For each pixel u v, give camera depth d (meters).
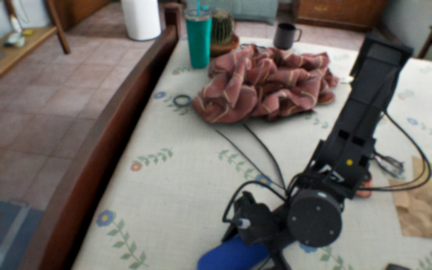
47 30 1.729
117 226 0.469
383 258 0.430
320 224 0.264
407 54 0.363
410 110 0.766
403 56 0.371
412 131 0.685
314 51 1.012
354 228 0.476
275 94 0.649
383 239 0.457
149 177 0.552
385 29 2.423
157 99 0.753
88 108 1.489
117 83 1.681
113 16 2.579
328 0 2.251
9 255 0.581
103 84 1.670
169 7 1.041
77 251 0.487
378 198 0.524
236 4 2.315
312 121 0.699
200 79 0.833
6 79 1.721
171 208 0.501
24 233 0.630
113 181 0.552
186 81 0.820
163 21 2.471
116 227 0.467
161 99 0.751
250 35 2.276
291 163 0.590
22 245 0.606
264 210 0.320
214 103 0.689
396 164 0.592
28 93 1.593
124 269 0.413
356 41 2.305
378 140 0.651
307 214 0.270
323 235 0.262
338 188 0.307
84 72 1.777
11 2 1.672
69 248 0.457
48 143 1.279
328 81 0.794
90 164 0.522
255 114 0.659
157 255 0.434
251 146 0.622
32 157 1.207
